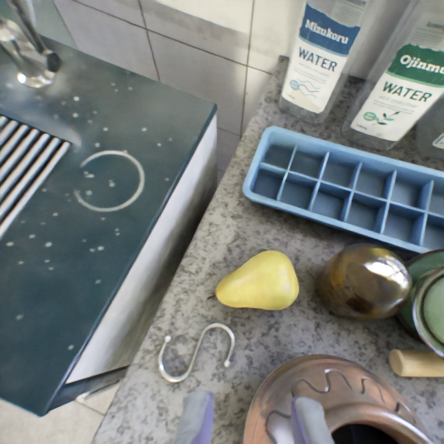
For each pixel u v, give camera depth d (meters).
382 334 0.374
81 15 0.638
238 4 0.481
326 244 0.411
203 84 0.653
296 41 0.383
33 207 0.338
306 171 0.446
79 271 0.315
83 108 0.384
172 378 0.350
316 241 0.412
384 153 0.459
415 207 0.427
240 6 0.482
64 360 0.287
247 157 0.457
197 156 0.400
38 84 0.388
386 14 0.418
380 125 0.418
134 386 0.353
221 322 0.376
